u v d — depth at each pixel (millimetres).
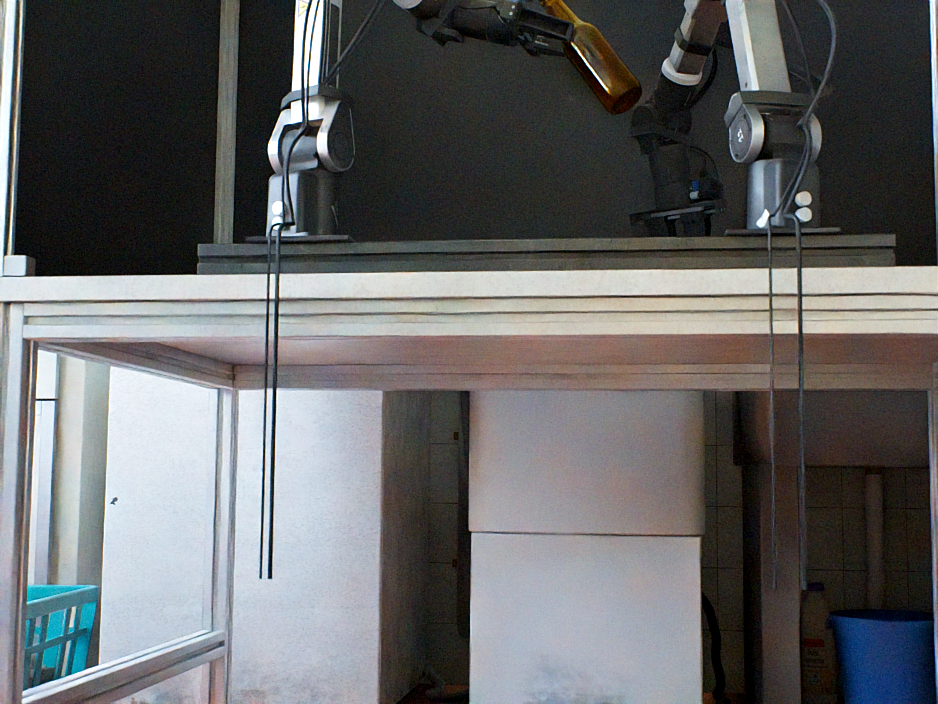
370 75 2495
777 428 2580
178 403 2639
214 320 1557
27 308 1578
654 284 1472
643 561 2561
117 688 1868
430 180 2458
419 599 2988
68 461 2774
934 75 2333
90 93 1909
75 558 2749
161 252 2196
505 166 2442
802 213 1469
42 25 1753
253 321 1550
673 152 1857
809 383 2273
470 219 2440
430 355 2193
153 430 2640
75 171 1856
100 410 2870
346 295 1518
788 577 2615
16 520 1559
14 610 1553
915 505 3056
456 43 2480
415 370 2367
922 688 2571
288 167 1523
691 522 2551
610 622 2558
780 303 1462
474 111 2461
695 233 1872
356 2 2515
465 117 2462
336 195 1599
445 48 2482
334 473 2579
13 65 1608
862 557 3060
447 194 2451
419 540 2991
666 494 2559
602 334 1484
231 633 2397
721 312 1479
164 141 2212
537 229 2421
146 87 2131
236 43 2526
